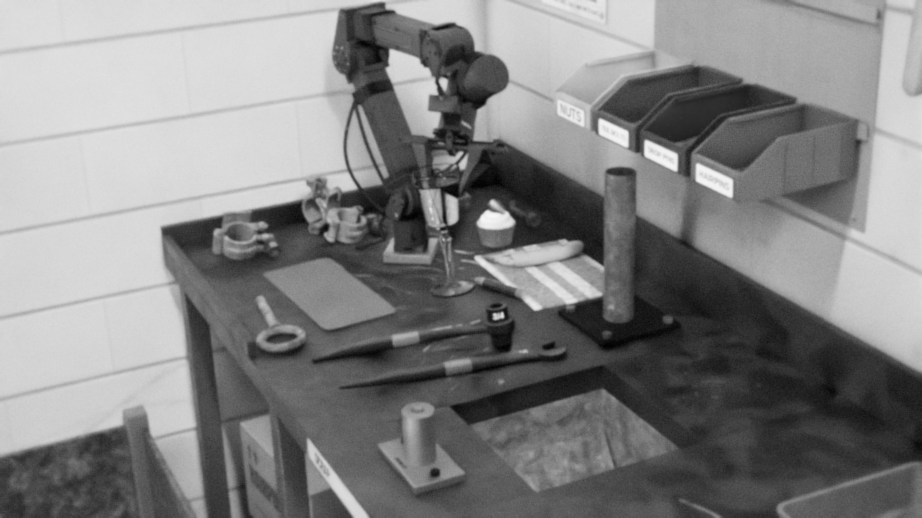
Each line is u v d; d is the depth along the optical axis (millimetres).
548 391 1904
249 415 2684
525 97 2528
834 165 1695
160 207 2452
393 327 2072
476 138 2705
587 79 2036
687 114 1842
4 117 2273
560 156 2448
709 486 1624
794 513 1298
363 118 2576
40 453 2437
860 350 1768
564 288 2180
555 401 1916
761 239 1941
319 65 2499
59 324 2440
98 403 2527
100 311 2467
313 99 2516
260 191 2531
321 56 2494
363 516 1613
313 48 2482
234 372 2636
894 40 1619
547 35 2402
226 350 2611
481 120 2696
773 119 1758
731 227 2003
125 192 2412
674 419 1780
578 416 1945
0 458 2406
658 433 1826
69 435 2523
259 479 2430
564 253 2274
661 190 2159
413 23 2155
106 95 2338
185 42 2370
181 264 2303
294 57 2471
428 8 2560
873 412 1769
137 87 2358
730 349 1965
